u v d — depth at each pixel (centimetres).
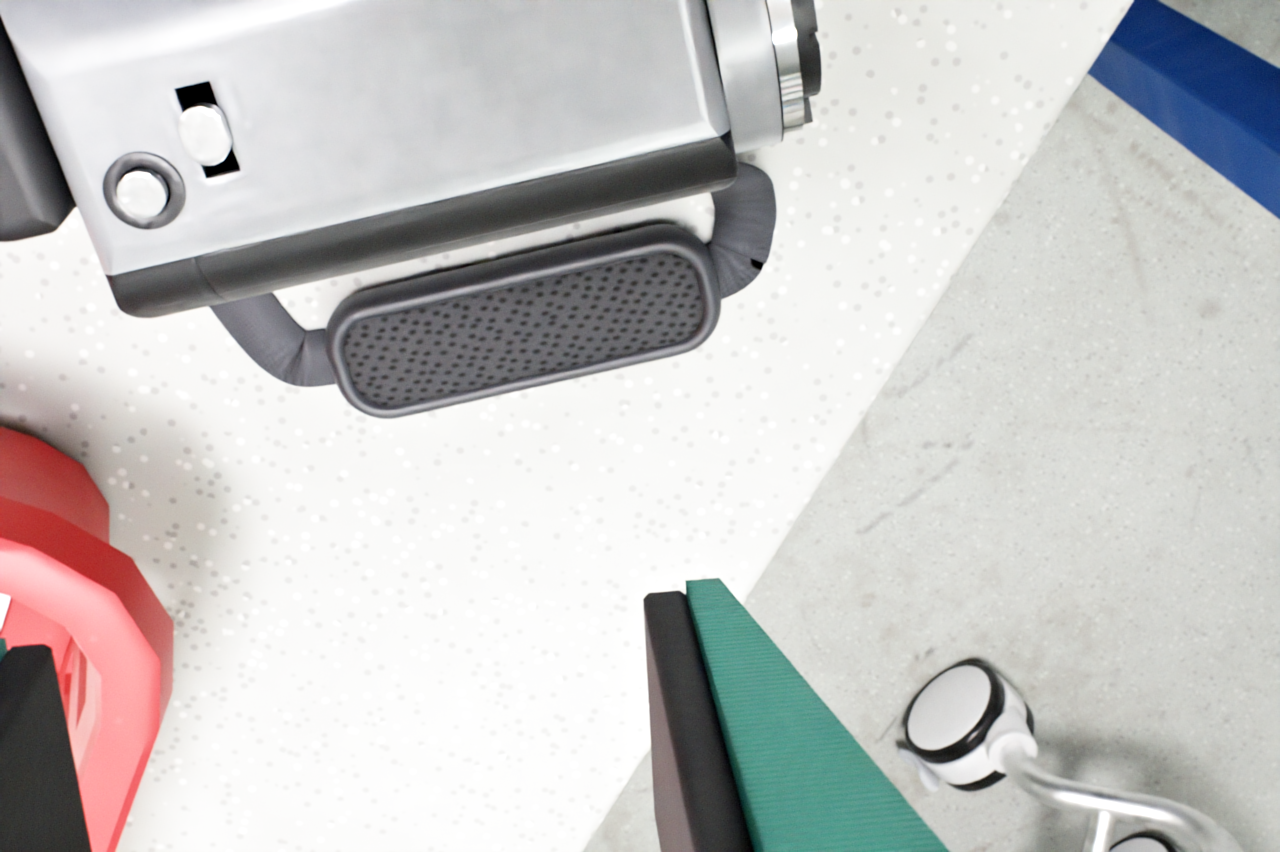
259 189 21.9
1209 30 74.2
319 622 34.7
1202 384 137.9
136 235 22.1
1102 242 131.4
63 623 25.6
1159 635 149.5
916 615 146.5
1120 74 78.8
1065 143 127.4
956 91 30.5
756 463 33.8
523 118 21.8
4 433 31.5
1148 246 131.8
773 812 5.3
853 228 31.6
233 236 22.2
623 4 21.2
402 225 22.5
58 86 21.1
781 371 32.9
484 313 30.6
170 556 33.8
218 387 32.1
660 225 30.7
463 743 36.5
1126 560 145.5
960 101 30.6
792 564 143.1
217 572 34.0
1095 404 138.1
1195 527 144.4
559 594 34.9
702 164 22.5
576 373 31.3
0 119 21.3
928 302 32.4
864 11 29.7
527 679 35.8
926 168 31.1
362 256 22.9
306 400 32.4
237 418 32.5
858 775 5.5
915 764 145.8
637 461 33.5
